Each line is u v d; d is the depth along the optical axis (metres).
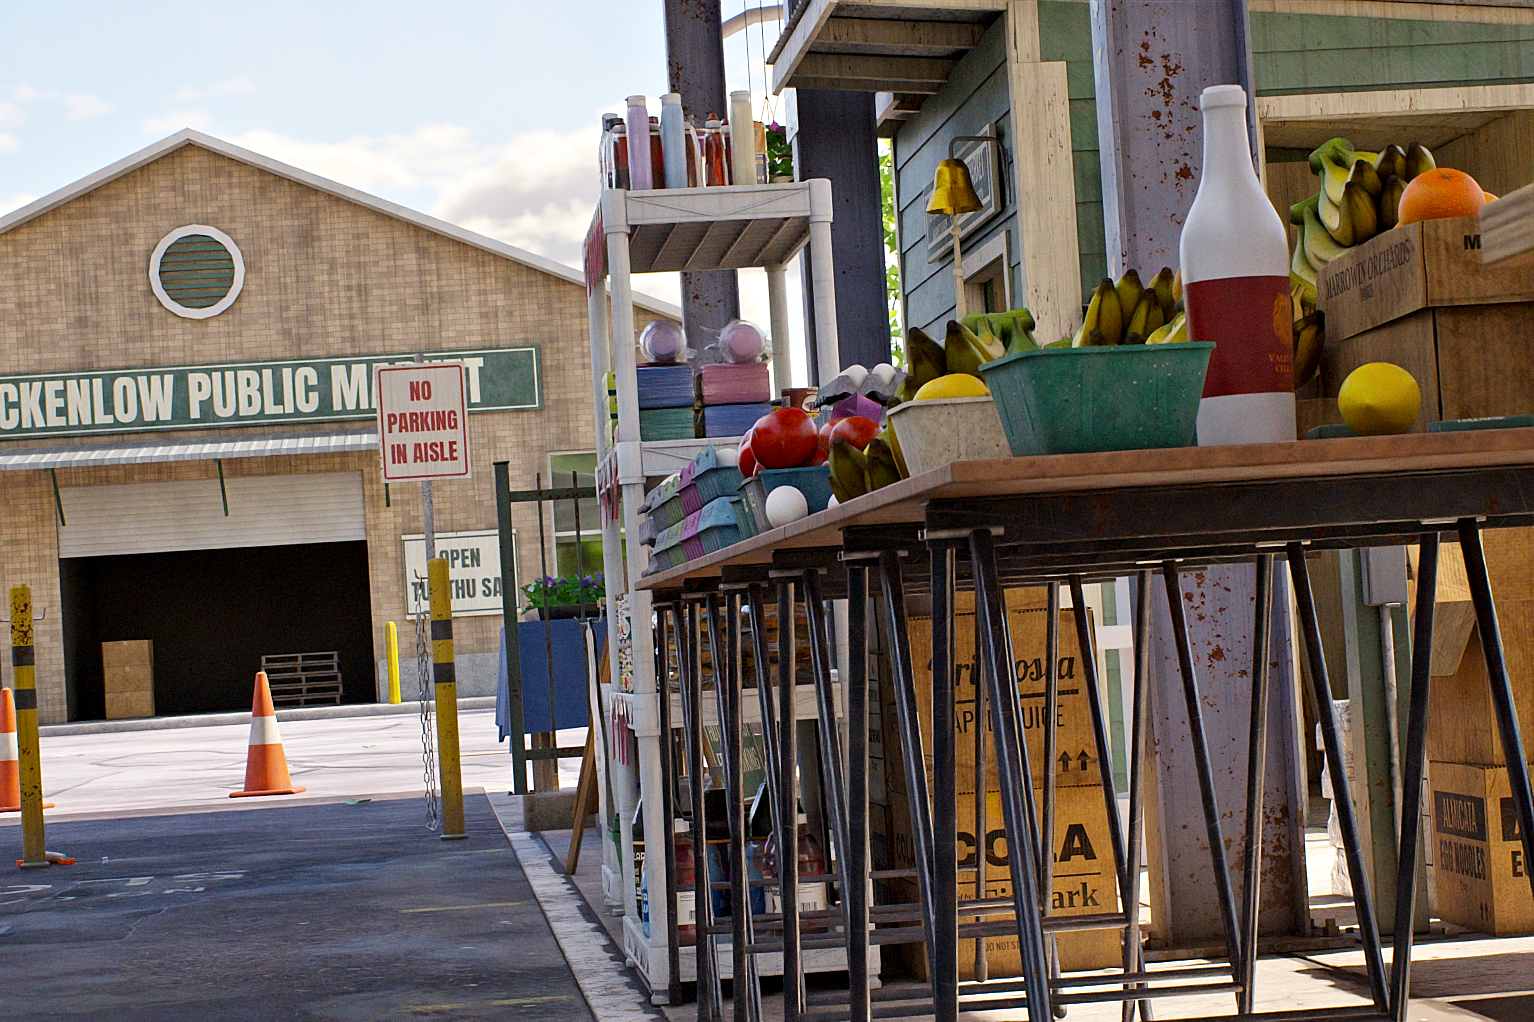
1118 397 2.511
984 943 6.277
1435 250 3.077
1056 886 6.413
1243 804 6.646
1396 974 3.536
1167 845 6.630
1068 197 10.199
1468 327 3.086
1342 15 10.313
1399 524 3.324
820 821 7.285
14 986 7.518
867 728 3.360
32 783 12.387
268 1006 6.714
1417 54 10.327
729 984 6.576
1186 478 2.627
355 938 8.260
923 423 2.966
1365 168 3.592
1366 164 3.593
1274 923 6.642
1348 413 2.552
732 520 4.598
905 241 12.622
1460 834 6.769
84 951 8.384
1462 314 3.086
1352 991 5.797
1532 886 3.150
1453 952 6.323
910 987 6.319
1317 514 2.766
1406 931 3.514
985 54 10.717
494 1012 6.331
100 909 9.902
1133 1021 4.965
